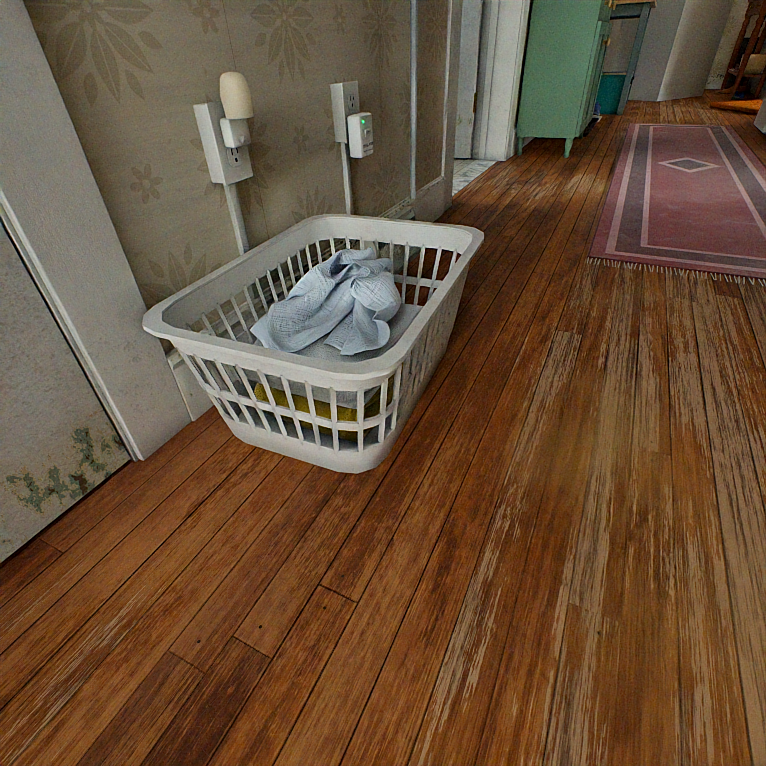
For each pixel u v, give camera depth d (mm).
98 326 610
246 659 489
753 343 950
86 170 549
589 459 705
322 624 516
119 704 460
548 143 2872
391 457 723
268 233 893
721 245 1378
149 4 582
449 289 671
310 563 578
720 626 500
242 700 459
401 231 939
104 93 559
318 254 995
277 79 816
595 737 424
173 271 713
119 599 549
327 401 704
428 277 1279
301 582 558
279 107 837
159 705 458
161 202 665
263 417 674
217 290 744
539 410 802
